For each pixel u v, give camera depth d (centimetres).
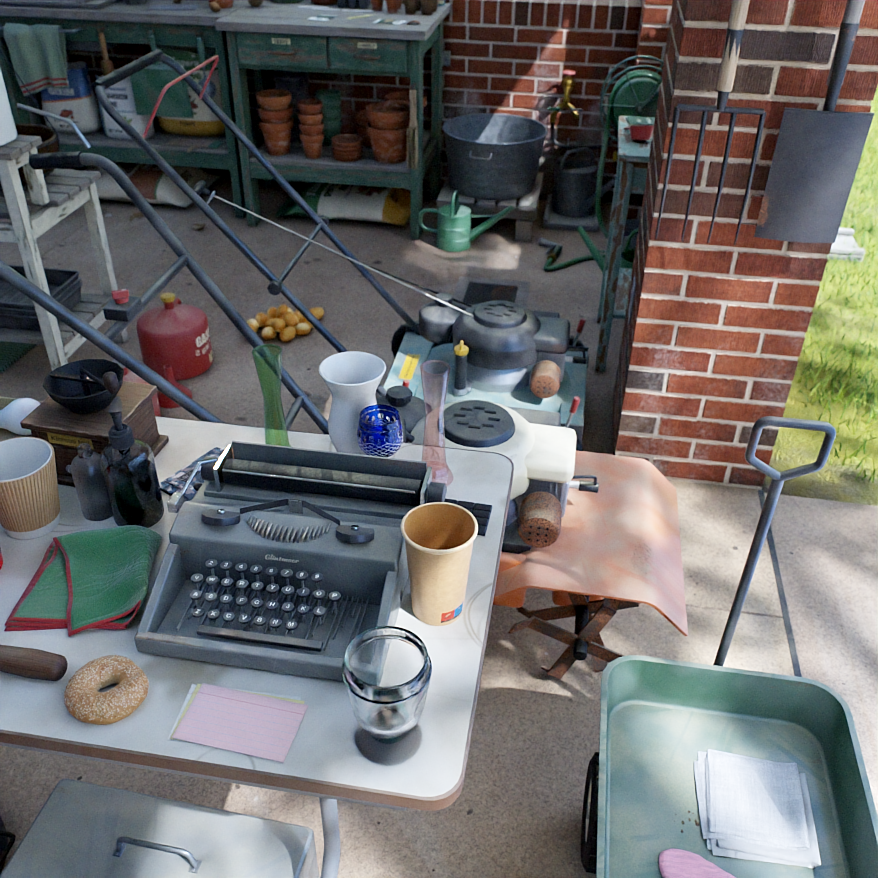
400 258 380.4
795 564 229.3
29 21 378.4
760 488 253.5
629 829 142.7
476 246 391.8
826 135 189.8
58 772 177.0
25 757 179.7
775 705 158.6
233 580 112.9
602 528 187.3
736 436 245.1
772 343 227.3
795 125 190.1
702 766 151.8
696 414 242.8
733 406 239.5
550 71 404.7
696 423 244.5
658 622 211.7
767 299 220.8
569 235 403.3
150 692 101.2
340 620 108.2
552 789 175.3
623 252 339.2
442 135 429.7
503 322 251.9
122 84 395.9
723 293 221.9
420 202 390.7
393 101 385.6
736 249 215.2
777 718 159.9
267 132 385.4
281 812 170.6
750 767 151.2
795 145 192.5
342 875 160.7
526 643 205.9
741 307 223.2
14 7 373.4
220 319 333.3
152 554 115.9
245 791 174.1
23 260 259.6
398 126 375.3
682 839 141.4
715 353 231.9
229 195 439.2
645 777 150.4
